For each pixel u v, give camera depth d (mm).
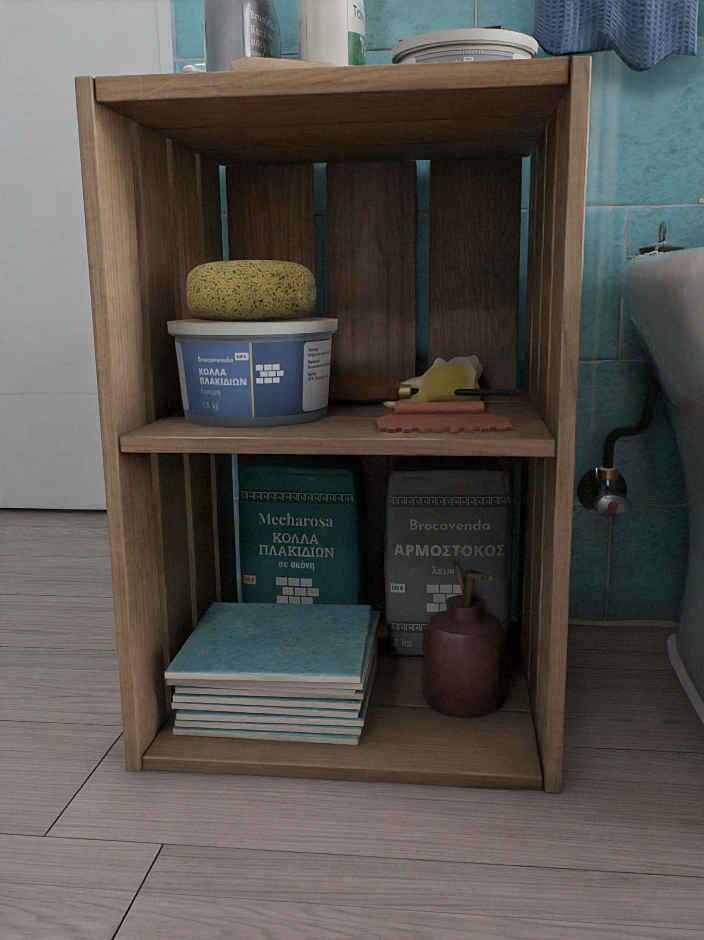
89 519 1411
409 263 855
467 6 836
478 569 814
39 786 649
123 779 657
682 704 765
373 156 814
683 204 853
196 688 686
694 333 569
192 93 559
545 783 631
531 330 801
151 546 685
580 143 538
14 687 813
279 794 635
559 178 586
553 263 632
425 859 561
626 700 773
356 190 846
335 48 722
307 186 850
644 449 905
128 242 629
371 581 929
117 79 563
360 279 864
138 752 664
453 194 837
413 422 642
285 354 637
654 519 920
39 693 800
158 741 689
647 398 848
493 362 866
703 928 498
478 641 708
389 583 826
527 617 798
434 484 806
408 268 856
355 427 641
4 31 1300
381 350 876
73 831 595
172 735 698
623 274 758
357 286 865
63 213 1348
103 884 541
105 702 781
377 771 646
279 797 632
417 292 898
